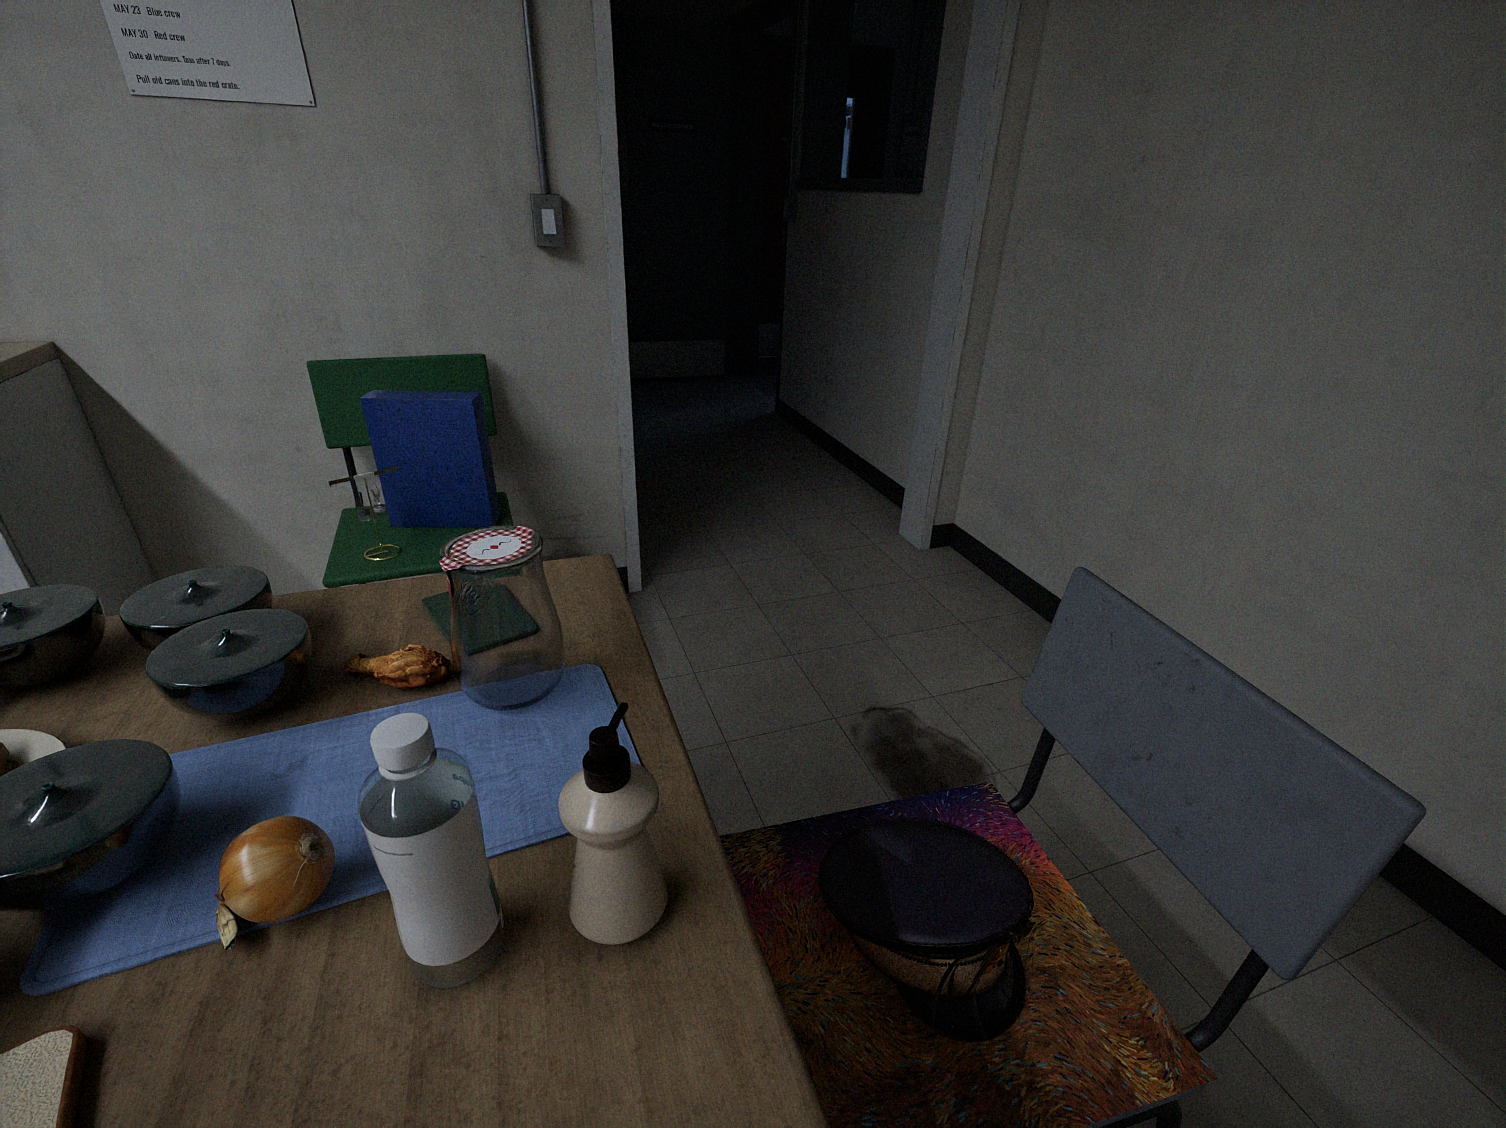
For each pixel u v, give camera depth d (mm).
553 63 1690
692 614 2318
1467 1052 1186
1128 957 1315
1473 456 1261
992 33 2034
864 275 3183
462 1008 473
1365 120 1344
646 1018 471
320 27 1525
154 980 482
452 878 440
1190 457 1784
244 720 713
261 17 1484
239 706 671
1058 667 923
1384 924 1394
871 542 2840
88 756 556
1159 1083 714
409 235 1751
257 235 1651
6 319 1570
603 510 2263
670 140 4404
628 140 4335
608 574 1003
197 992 476
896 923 752
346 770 653
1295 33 1435
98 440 1728
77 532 1601
